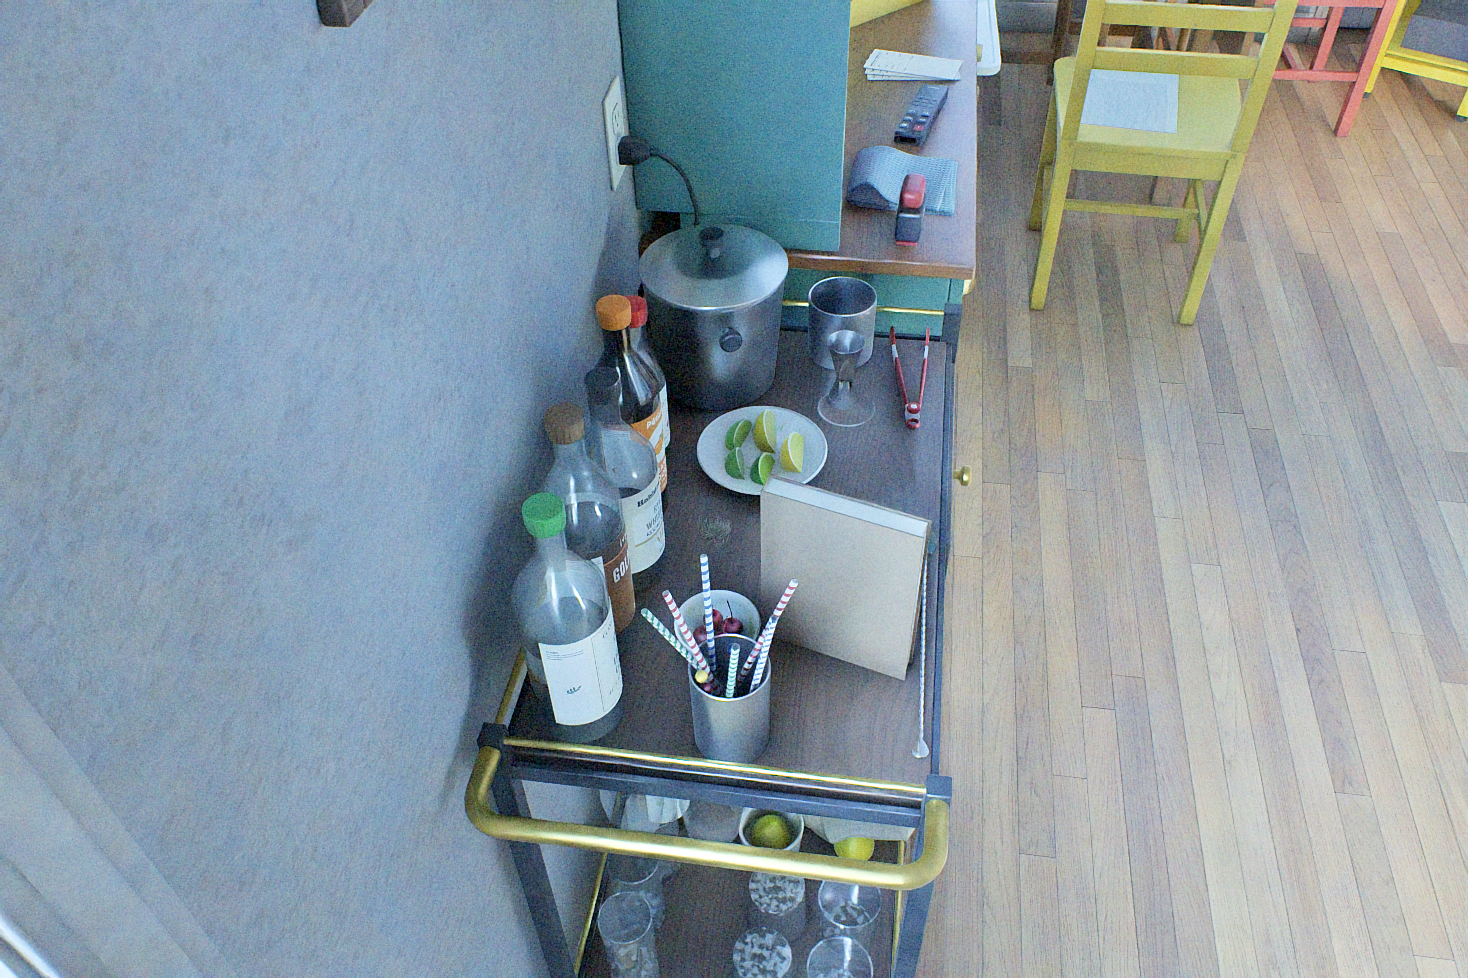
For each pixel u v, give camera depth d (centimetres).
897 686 112.5
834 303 149.2
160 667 59.3
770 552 108.4
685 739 108.8
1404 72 375.4
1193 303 279.2
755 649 102.5
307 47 68.2
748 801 105.5
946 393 143.6
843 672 113.8
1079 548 232.7
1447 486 242.5
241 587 66.3
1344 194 324.1
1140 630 217.7
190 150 58.0
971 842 188.0
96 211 51.6
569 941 155.7
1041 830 189.2
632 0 135.6
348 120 74.0
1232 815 190.4
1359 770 195.7
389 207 81.0
